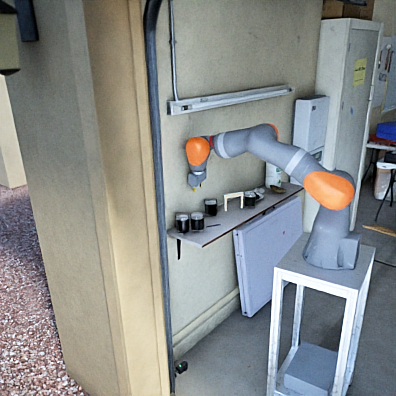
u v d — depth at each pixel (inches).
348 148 138.39
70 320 82.76
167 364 79.92
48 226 75.16
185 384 91.49
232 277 113.75
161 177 68.78
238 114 96.43
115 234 60.60
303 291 87.87
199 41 79.60
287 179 126.45
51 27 53.64
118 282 63.60
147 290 69.71
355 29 117.84
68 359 91.26
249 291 111.15
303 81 118.82
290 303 120.03
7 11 52.41
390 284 128.58
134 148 59.41
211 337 106.42
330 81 122.18
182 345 99.31
